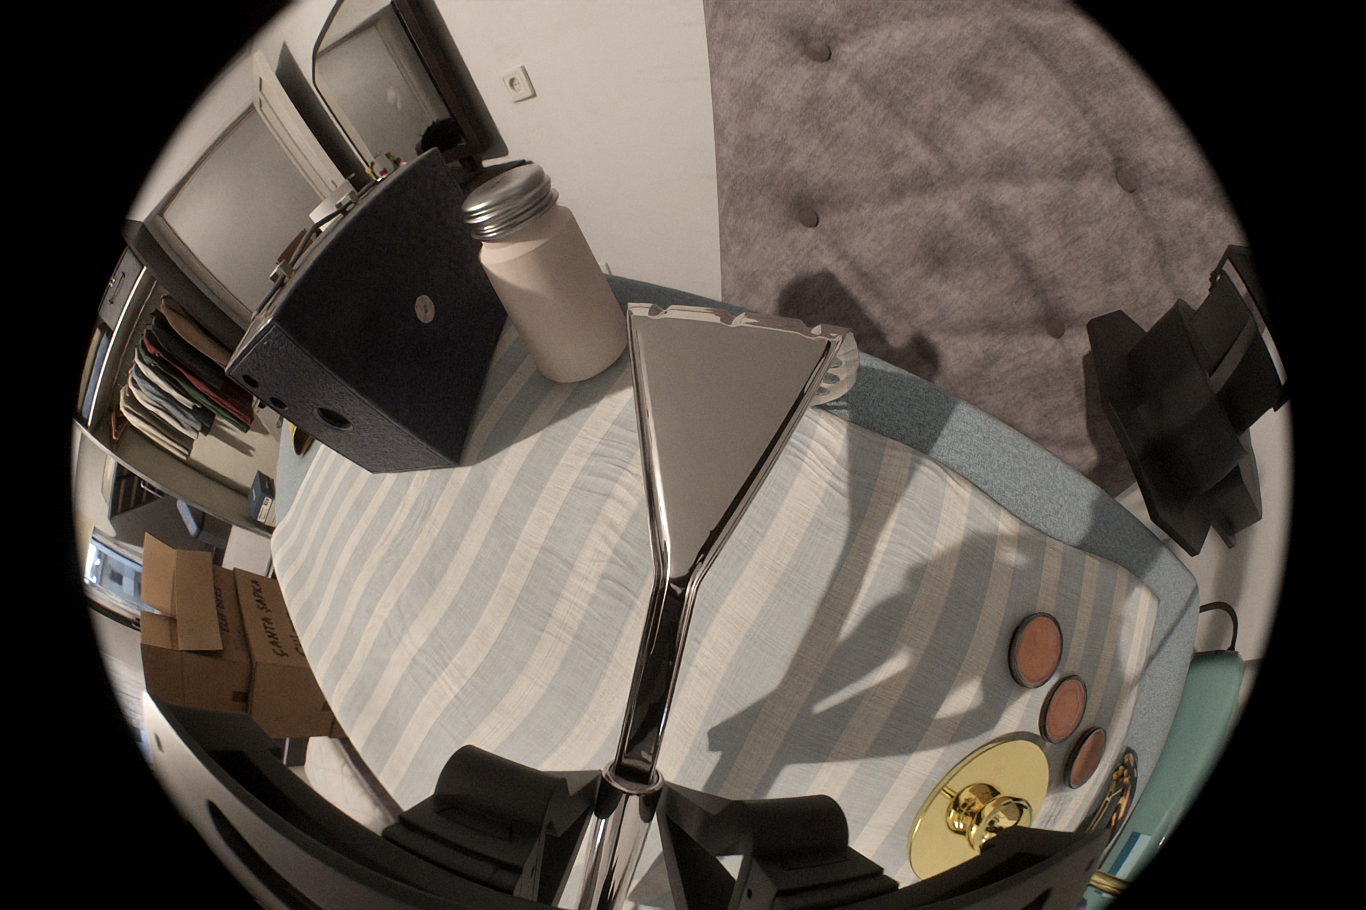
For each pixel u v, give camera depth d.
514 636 0.151
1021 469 0.136
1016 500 0.132
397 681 0.149
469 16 0.239
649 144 0.510
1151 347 0.097
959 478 0.141
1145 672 0.068
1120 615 0.089
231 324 0.843
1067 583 0.108
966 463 0.144
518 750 0.129
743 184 0.338
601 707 0.134
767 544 0.149
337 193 0.408
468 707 0.140
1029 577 0.116
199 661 0.214
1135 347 0.116
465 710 0.139
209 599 0.335
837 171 0.270
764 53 0.190
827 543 0.144
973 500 0.136
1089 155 0.084
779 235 0.376
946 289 0.302
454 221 0.162
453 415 0.180
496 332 0.220
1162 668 0.060
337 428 0.142
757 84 0.225
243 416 0.983
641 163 0.561
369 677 0.150
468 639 0.154
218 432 1.009
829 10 0.121
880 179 0.252
